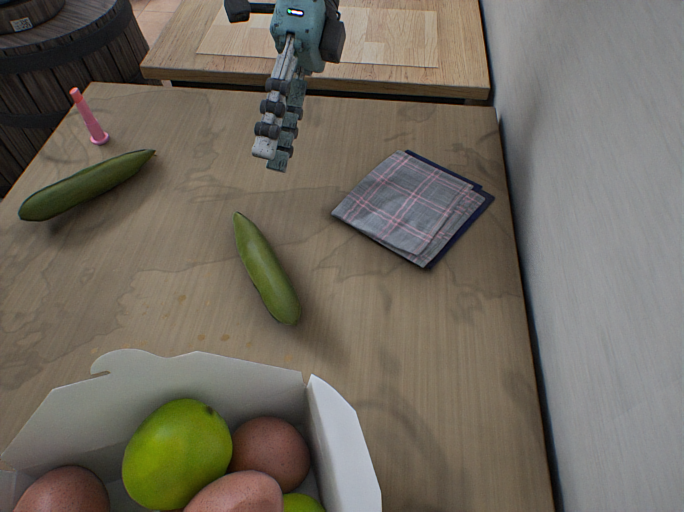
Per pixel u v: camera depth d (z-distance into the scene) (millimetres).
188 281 500
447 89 743
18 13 809
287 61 479
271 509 267
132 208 564
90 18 858
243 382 335
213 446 295
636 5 332
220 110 680
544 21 530
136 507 370
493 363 444
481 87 734
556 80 477
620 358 313
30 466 329
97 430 323
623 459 300
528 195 534
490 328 467
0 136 991
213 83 815
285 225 548
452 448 398
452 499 374
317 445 348
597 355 345
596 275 357
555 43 489
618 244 328
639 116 315
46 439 312
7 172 1286
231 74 763
